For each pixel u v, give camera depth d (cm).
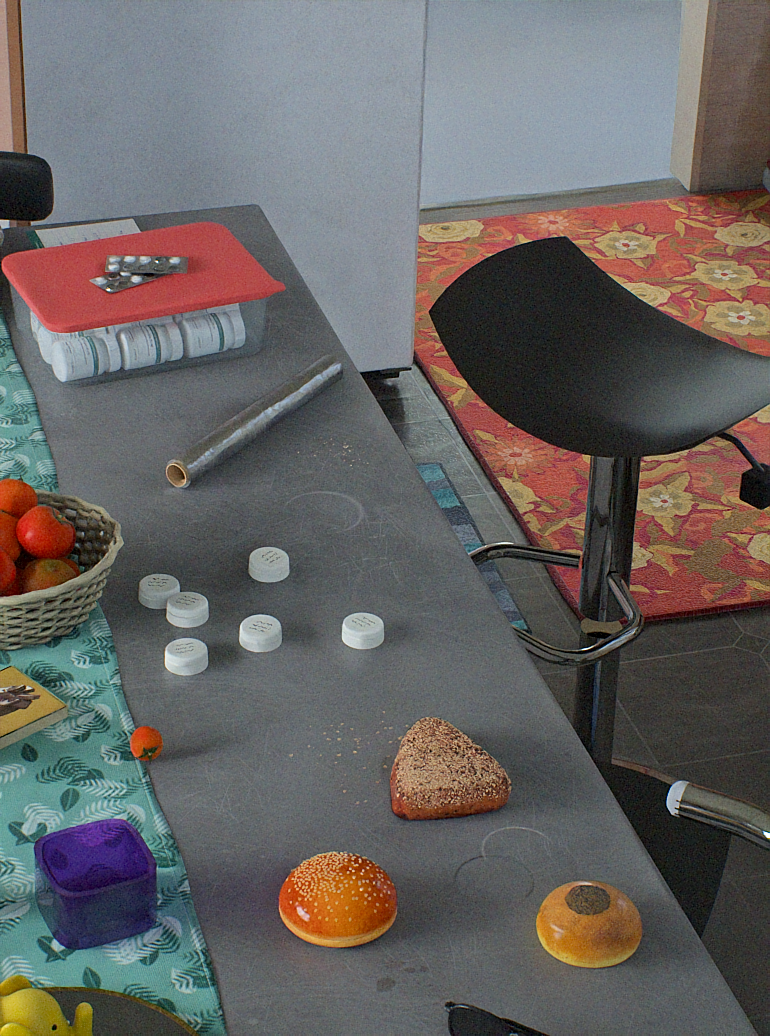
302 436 308.5
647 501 473.1
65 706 261.8
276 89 465.7
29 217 349.1
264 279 320.9
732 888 386.5
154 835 246.9
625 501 362.5
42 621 268.9
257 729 261.1
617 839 248.6
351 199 480.5
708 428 334.0
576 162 593.5
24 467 300.8
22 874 241.8
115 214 468.9
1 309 332.1
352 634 272.5
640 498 473.9
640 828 297.7
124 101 458.8
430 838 247.8
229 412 312.6
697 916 290.3
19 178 346.2
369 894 234.7
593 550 367.1
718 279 546.0
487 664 271.4
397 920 238.1
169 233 330.5
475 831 248.9
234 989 230.1
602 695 379.0
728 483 479.0
